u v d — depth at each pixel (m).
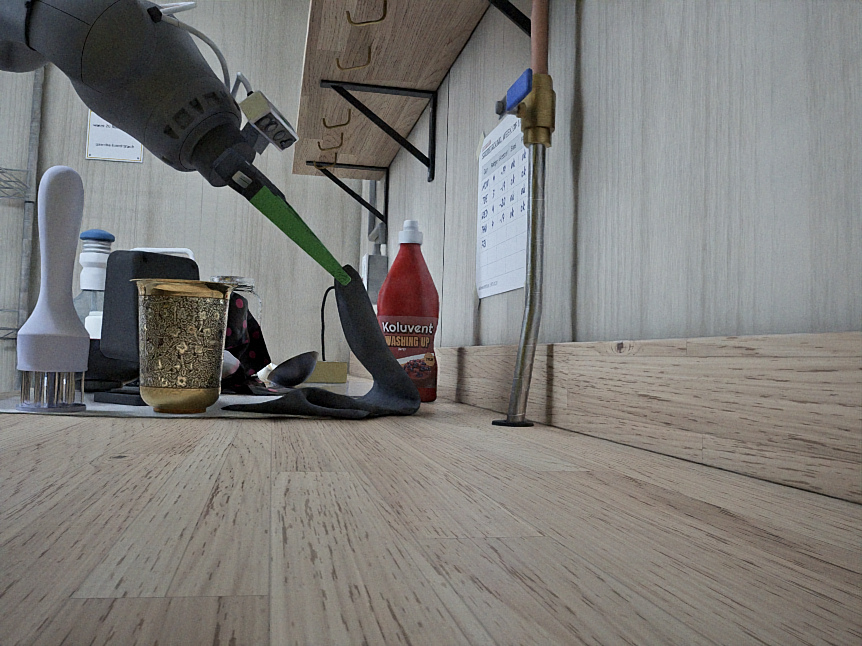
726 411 0.382
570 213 0.649
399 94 1.240
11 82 2.090
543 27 0.639
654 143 0.506
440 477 0.336
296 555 0.196
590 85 0.616
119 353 0.696
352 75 1.174
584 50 0.631
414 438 0.497
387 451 0.424
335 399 0.652
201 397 0.617
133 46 0.691
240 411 0.663
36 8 0.695
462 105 1.055
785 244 0.370
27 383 0.591
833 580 0.184
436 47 1.057
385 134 1.484
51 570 0.173
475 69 0.991
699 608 0.162
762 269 0.387
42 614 0.144
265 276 2.224
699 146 0.451
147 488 0.283
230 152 0.692
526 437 0.526
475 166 0.972
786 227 0.369
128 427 0.501
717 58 0.434
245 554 0.195
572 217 0.644
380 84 1.210
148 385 0.610
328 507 0.261
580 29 0.641
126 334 0.689
